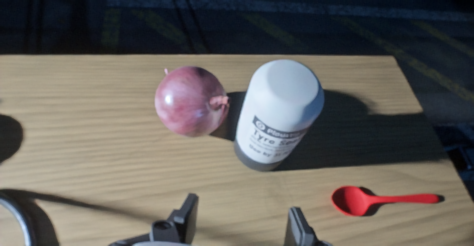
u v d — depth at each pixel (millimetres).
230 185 303
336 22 1737
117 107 328
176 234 131
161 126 325
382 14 1872
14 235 245
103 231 259
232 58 399
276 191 308
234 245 272
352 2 1885
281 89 221
